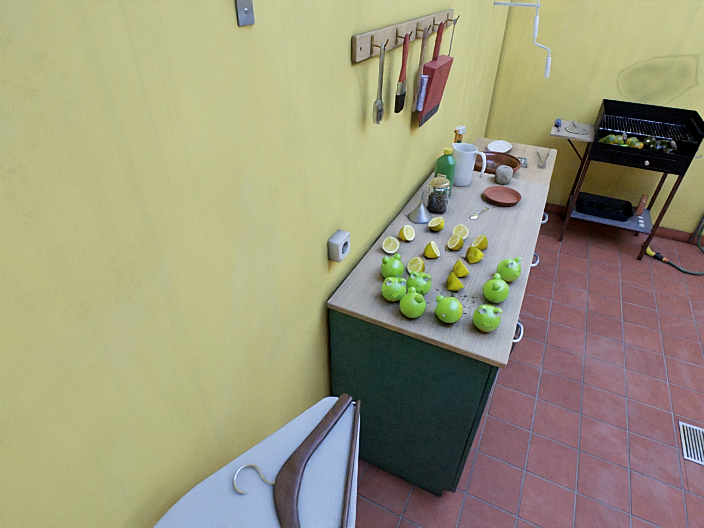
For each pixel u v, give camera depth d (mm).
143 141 555
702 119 2451
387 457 1619
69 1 426
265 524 737
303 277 1103
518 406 1941
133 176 556
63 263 500
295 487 778
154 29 523
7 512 517
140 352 654
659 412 1906
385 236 1554
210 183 693
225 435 960
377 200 1463
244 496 776
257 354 993
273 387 1121
